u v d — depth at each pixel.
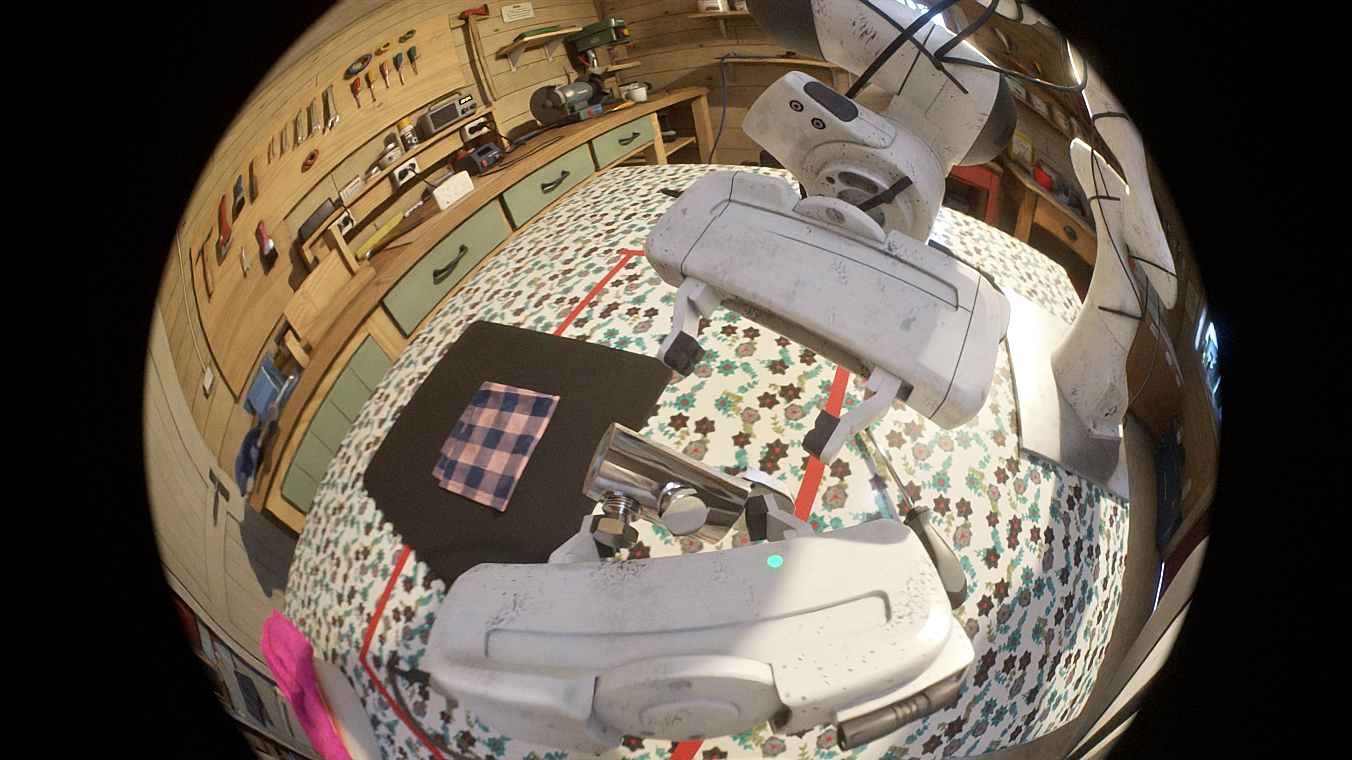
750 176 0.179
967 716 0.158
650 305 0.493
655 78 1.520
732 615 0.113
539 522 0.338
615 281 0.542
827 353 0.179
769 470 0.335
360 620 0.288
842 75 1.102
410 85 0.584
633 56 1.396
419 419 0.453
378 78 0.396
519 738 0.094
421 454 0.415
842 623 0.103
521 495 0.357
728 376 0.403
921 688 0.078
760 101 0.150
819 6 0.078
